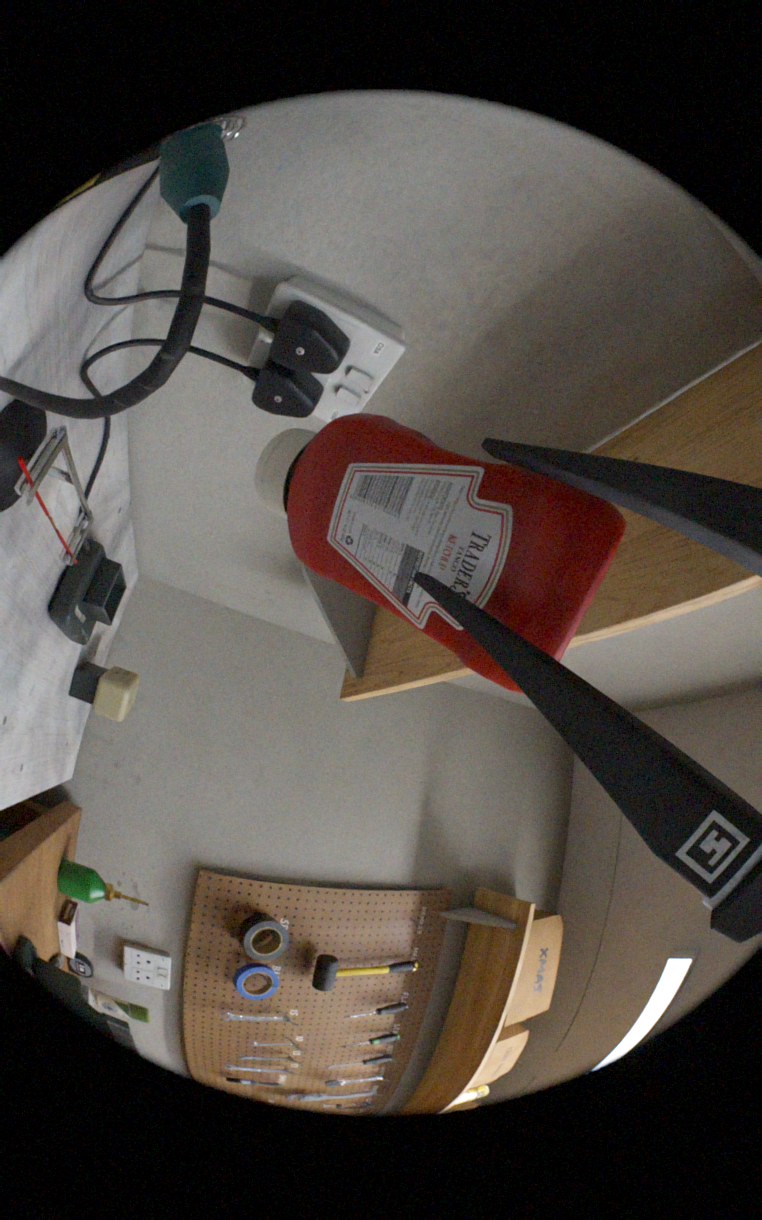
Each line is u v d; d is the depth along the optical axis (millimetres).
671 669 902
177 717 878
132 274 238
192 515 647
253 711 975
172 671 905
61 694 531
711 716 1050
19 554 284
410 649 579
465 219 209
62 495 338
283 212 216
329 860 939
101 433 372
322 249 248
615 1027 639
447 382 356
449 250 236
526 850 1250
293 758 987
